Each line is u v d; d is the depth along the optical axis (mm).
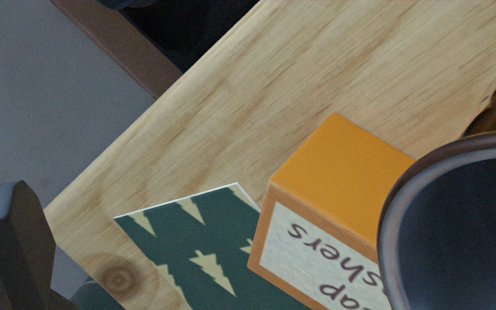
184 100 416
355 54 356
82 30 1754
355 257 360
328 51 361
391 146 371
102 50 1759
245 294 472
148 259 499
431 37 335
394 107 361
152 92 1758
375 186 362
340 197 359
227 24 1683
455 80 340
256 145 410
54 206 518
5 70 1695
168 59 1784
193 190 448
